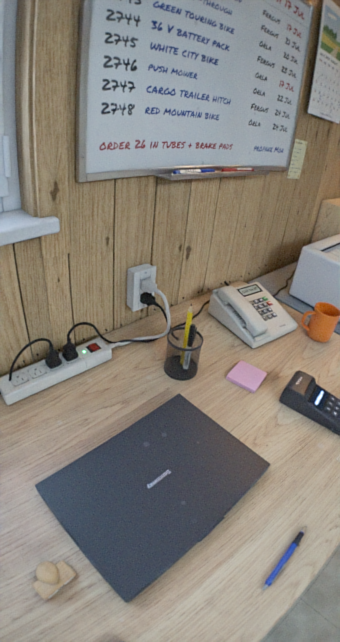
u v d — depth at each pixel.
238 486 0.519
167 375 0.774
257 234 1.162
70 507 0.465
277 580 0.403
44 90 0.475
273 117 0.883
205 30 0.588
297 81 0.868
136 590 0.368
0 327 0.668
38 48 0.425
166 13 0.514
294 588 0.390
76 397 0.694
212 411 0.693
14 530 0.441
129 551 0.416
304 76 0.869
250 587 0.396
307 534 0.467
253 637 0.330
